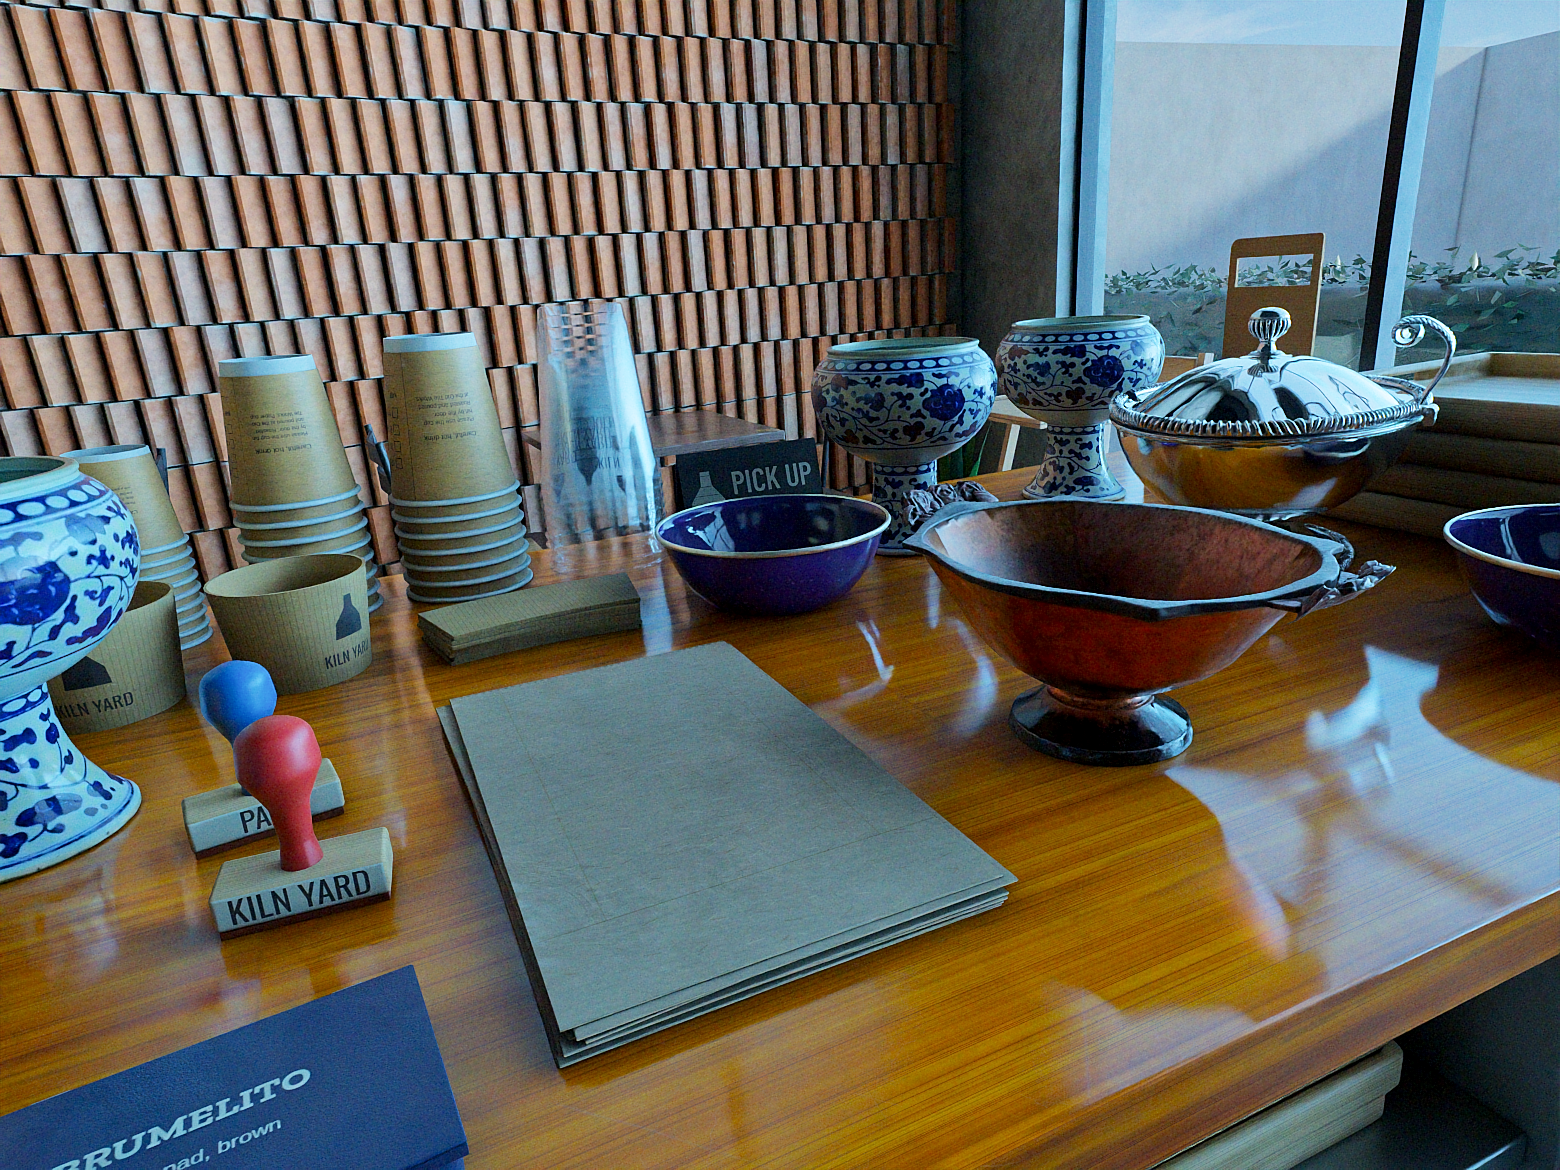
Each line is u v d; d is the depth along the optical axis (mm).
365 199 2757
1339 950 302
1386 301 2366
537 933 317
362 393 2876
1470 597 577
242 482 632
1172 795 391
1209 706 464
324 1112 247
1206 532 456
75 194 2500
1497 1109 531
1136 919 321
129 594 408
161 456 2519
